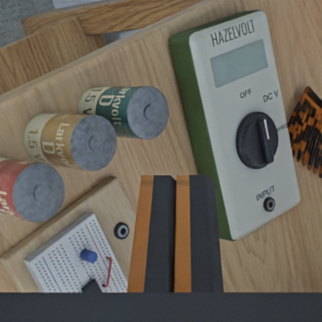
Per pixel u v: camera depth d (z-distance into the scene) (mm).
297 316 102
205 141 529
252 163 542
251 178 551
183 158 545
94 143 418
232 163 537
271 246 617
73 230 464
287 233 629
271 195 567
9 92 464
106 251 482
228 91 529
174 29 530
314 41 634
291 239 633
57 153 426
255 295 106
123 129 446
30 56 1119
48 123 438
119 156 506
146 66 516
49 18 1241
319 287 664
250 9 579
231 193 539
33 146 447
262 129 536
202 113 521
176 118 538
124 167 510
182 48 512
